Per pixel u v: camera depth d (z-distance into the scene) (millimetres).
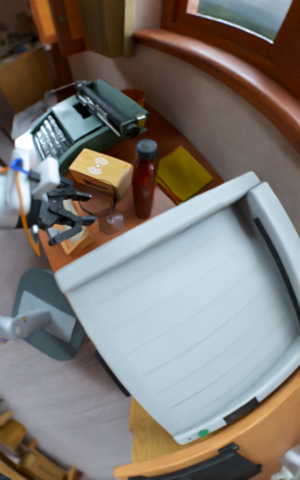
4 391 797
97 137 393
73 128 386
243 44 176
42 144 423
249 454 131
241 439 153
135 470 134
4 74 602
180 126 484
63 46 316
